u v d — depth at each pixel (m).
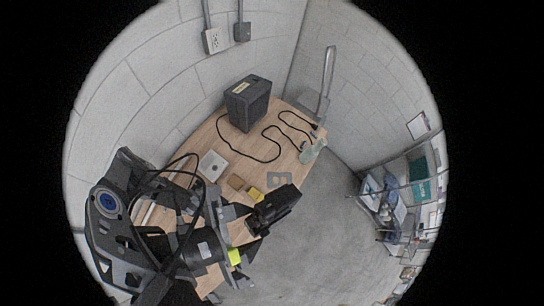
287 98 1.365
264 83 0.400
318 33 0.418
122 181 0.090
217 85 0.494
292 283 1.095
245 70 0.556
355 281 0.996
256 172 0.535
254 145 0.567
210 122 0.594
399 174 0.752
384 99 0.476
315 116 0.793
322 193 1.422
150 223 0.443
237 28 0.249
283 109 0.633
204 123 0.592
